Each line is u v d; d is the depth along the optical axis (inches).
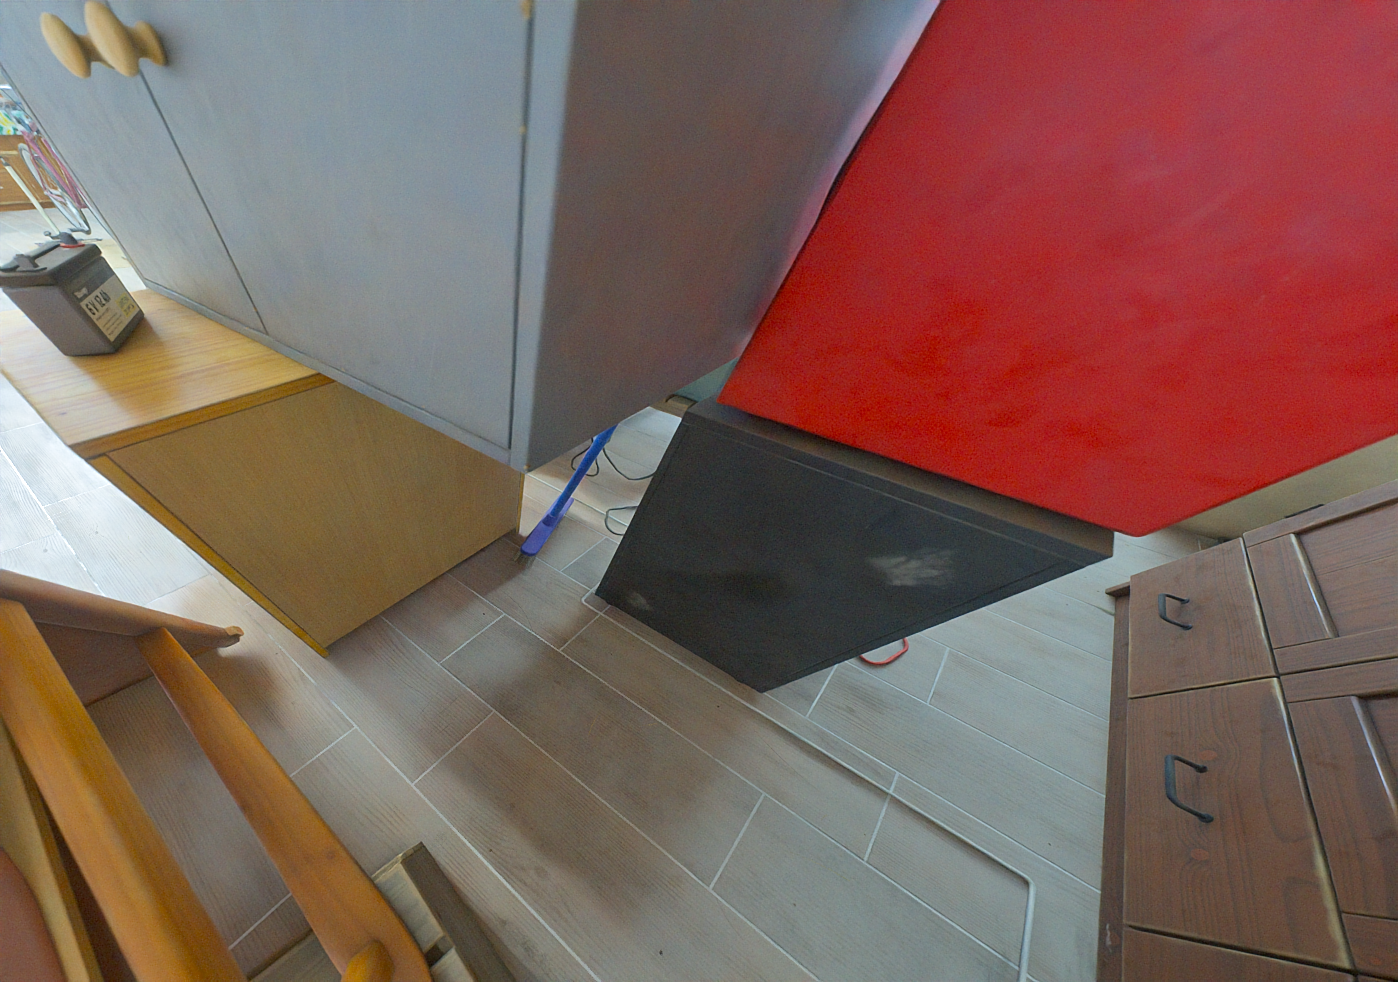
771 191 12.24
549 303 8.98
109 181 19.22
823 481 18.61
